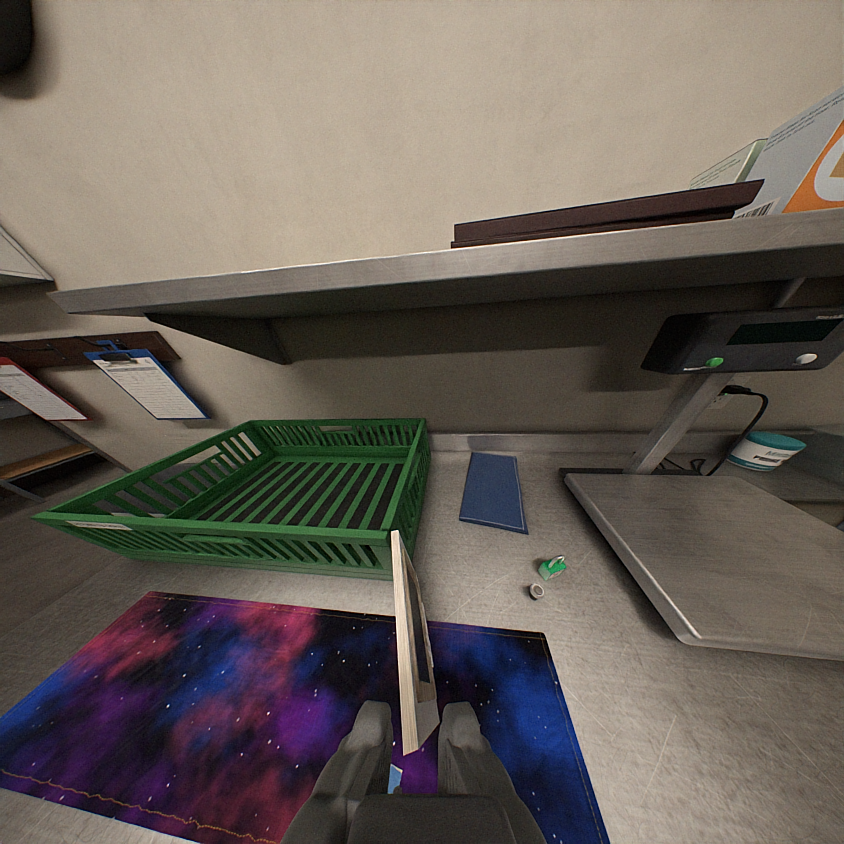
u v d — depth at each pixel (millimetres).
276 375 639
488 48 286
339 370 610
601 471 558
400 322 514
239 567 388
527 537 419
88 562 1144
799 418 575
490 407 642
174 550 372
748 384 531
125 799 197
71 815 192
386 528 267
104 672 276
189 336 586
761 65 277
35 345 629
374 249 431
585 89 299
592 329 486
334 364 599
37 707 252
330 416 722
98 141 372
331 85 315
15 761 219
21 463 1701
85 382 726
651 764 199
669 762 199
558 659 264
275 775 204
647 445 471
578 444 662
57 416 779
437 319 502
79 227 453
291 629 306
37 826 189
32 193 425
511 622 300
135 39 306
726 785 188
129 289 272
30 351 644
